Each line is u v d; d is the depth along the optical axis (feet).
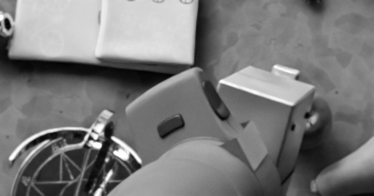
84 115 3.031
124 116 3.031
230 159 1.889
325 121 2.857
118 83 3.053
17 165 2.996
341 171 2.885
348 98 3.050
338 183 2.886
